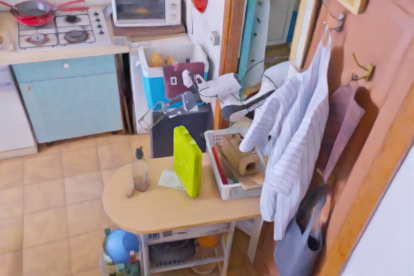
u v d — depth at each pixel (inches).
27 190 116.42
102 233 107.70
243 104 71.86
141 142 132.42
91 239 106.32
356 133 53.56
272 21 166.17
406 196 45.03
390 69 46.02
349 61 52.39
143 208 77.34
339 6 52.56
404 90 44.10
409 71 43.04
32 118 117.21
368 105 50.37
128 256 87.91
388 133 45.84
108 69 113.87
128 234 89.04
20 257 102.10
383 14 45.64
